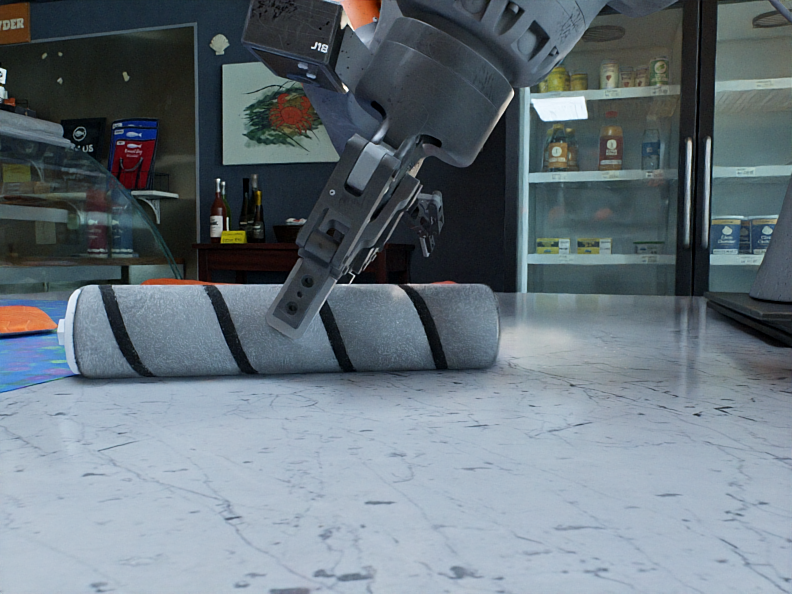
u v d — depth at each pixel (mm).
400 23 345
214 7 3540
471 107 340
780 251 590
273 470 210
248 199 3378
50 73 3860
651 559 149
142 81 3688
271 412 287
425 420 274
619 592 134
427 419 275
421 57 333
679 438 248
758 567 146
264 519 171
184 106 3622
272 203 3507
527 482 199
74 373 373
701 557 150
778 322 532
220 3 3529
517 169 2423
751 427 265
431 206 872
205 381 356
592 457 224
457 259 3243
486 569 144
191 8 3580
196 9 3571
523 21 323
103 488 193
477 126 348
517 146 2418
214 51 3555
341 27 348
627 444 240
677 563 147
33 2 3869
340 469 211
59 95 3850
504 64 348
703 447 237
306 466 214
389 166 306
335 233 404
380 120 384
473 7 321
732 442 243
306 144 3395
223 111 3518
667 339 543
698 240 2264
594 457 224
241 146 3500
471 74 334
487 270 3204
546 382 357
